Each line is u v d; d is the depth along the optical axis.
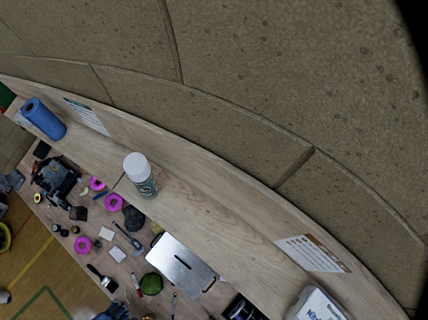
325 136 0.096
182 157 0.453
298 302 0.226
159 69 0.277
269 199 0.254
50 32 0.389
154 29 0.207
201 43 0.171
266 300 0.306
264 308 0.301
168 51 0.226
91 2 0.232
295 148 0.151
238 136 0.248
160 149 0.523
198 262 0.599
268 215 0.289
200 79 0.224
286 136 0.155
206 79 0.215
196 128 0.337
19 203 2.790
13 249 2.580
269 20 0.081
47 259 2.226
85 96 0.637
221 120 0.257
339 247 0.120
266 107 0.158
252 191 0.291
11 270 2.480
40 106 0.826
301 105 0.108
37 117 0.844
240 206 0.382
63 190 1.290
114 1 0.205
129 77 0.363
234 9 0.102
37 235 2.426
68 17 0.301
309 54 0.066
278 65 0.106
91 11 0.252
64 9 0.284
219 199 0.463
